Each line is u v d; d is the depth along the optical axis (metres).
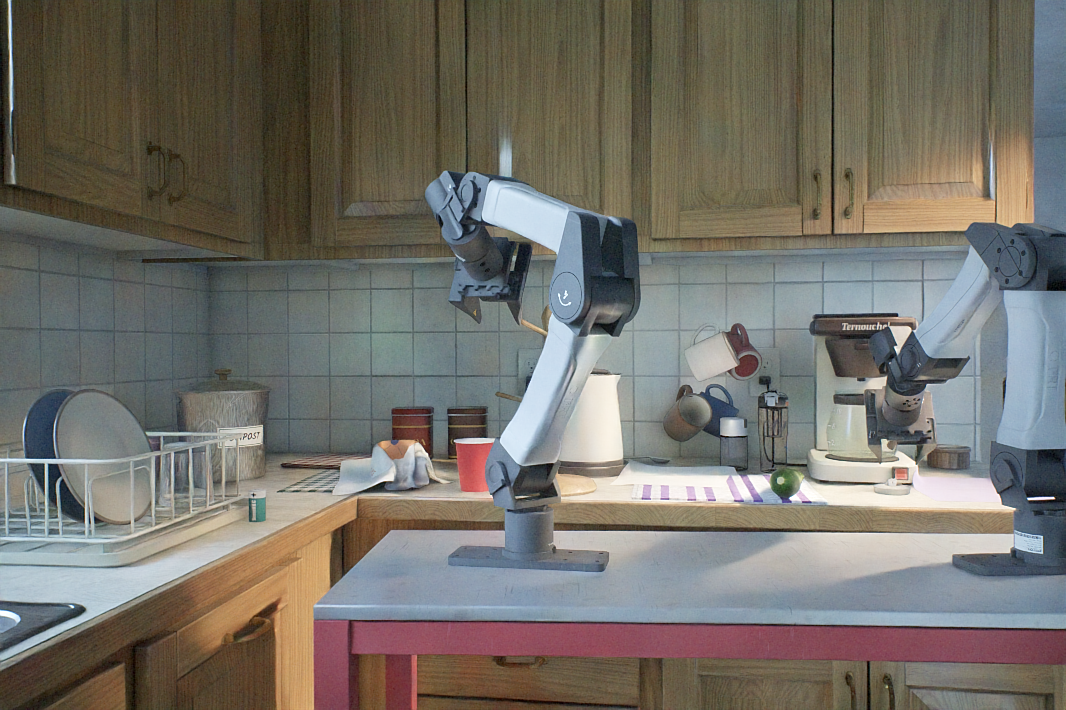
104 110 1.366
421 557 1.141
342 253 1.913
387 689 1.276
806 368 2.055
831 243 1.760
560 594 0.967
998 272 1.089
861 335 1.710
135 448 1.279
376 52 1.877
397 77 1.871
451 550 1.179
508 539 1.095
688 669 1.502
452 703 1.564
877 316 1.824
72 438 1.165
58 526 1.194
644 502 1.493
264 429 1.817
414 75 1.865
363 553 1.608
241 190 1.796
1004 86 1.691
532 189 1.113
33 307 1.646
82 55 1.317
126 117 1.429
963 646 0.902
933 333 1.241
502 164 1.845
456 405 2.181
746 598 0.949
